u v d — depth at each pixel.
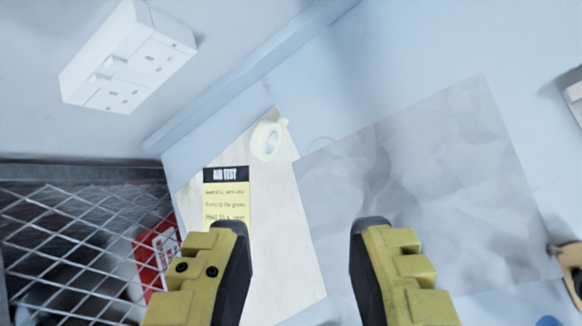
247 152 0.555
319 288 0.482
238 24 0.446
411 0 0.437
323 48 0.496
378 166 0.449
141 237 0.903
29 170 0.496
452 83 0.409
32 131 0.471
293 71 0.519
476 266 0.388
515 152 0.374
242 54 0.509
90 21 0.350
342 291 0.464
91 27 0.357
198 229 0.600
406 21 0.439
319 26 0.488
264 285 0.527
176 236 0.839
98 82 0.373
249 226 0.542
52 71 0.389
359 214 0.458
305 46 0.511
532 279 0.358
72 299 1.132
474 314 0.388
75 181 0.553
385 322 0.080
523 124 0.373
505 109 0.381
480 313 0.385
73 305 1.128
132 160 0.679
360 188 0.459
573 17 0.355
